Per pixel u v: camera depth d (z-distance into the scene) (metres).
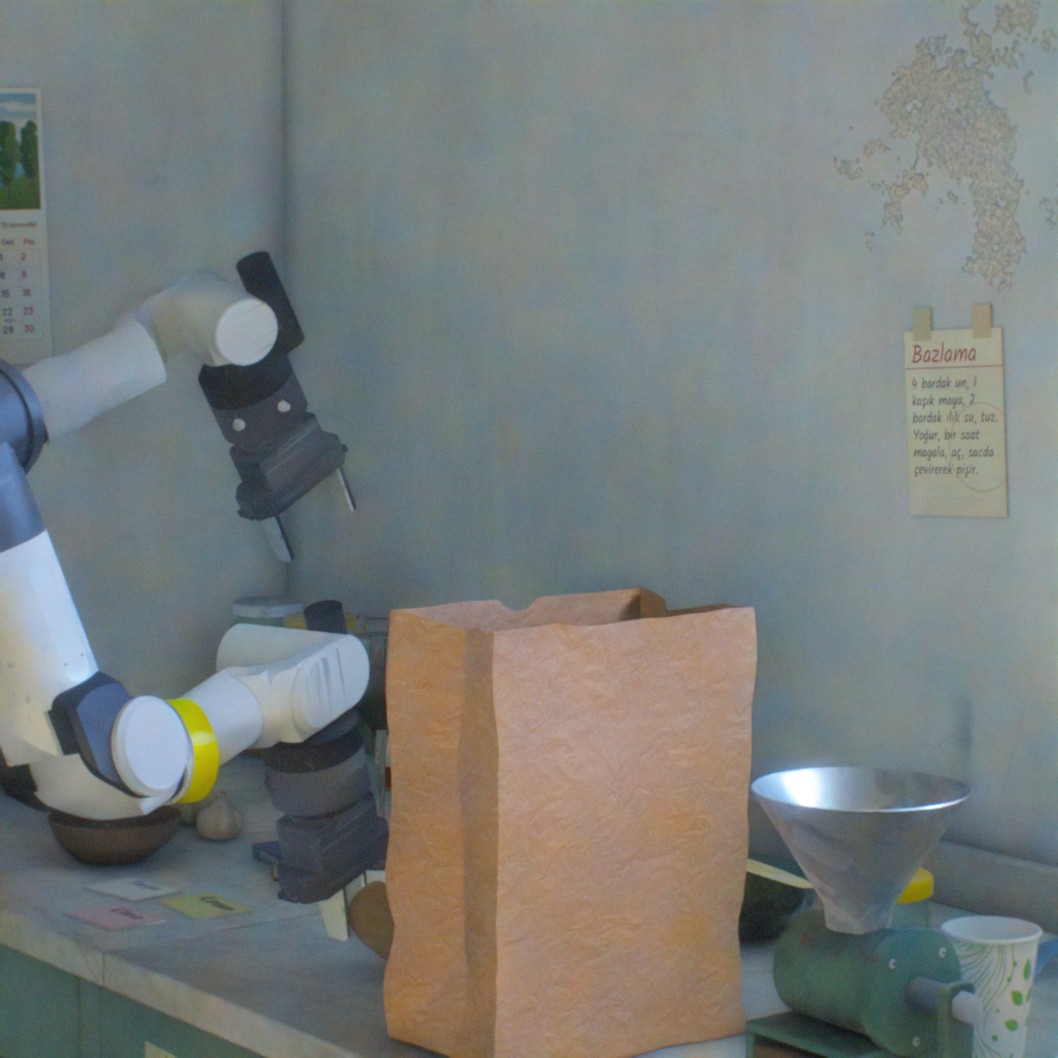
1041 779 2.763
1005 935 2.346
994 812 2.815
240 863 3.026
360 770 2.512
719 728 2.354
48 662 2.203
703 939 2.377
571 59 3.249
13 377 2.212
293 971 2.600
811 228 2.961
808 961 2.149
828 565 2.976
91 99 3.555
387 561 3.606
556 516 3.329
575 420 3.289
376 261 3.579
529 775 2.249
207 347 2.744
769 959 2.644
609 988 2.319
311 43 3.659
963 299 2.800
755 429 3.050
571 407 3.293
